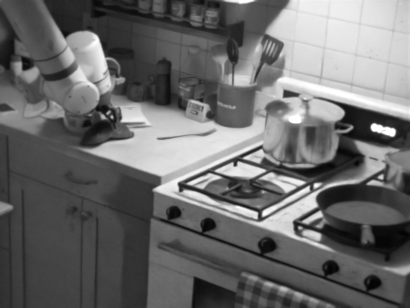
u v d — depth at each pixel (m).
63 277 3.272
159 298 2.912
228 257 2.702
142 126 3.184
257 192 2.772
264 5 3.194
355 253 2.488
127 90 3.389
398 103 3.027
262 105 3.302
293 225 2.620
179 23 3.359
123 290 3.121
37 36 2.502
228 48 3.111
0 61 3.658
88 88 2.629
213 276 2.757
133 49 3.578
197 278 2.794
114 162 2.908
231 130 3.191
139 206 2.949
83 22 3.670
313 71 3.166
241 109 3.181
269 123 2.909
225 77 3.240
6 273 3.431
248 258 2.661
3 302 3.495
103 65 2.819
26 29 2.487
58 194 3.142
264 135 2.961
